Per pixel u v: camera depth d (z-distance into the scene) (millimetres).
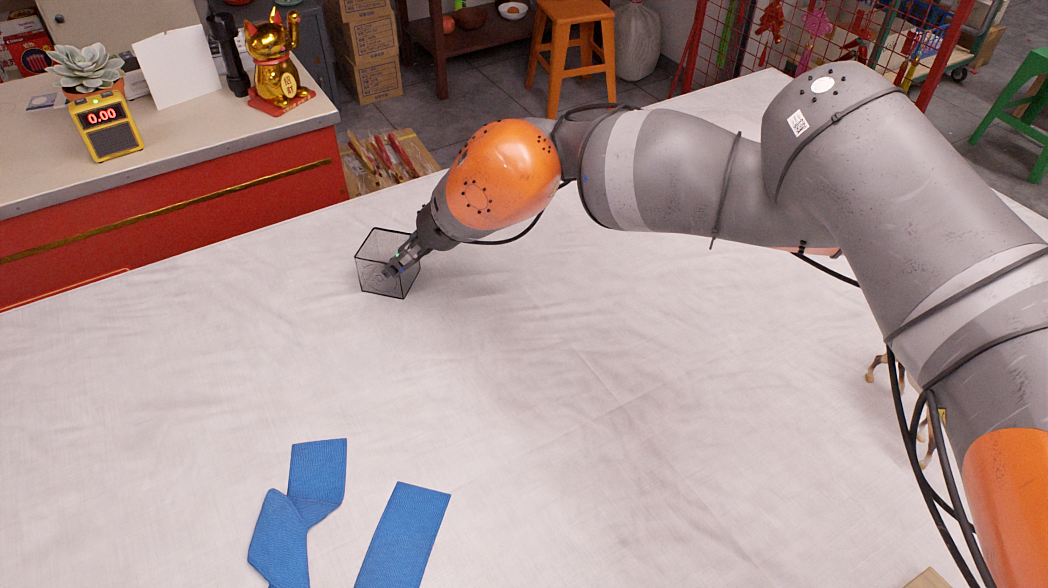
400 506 831
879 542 795
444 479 861
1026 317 441
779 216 659
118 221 1277
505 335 1037
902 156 509
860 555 784
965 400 458
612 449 891
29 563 783
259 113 1350
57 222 1219
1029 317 440
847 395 950
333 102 3120
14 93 1428
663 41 3366
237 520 822
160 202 1297
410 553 788
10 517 825
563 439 903
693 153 677
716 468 869
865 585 758
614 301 1088
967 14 1610
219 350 1020
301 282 1126
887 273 515
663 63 3420
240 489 852
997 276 458
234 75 1360
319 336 1039
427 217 949
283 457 886
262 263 1161
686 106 1535
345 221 1242
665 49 3375
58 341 1035
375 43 3062
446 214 895
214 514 828
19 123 1336
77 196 1197
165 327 1055
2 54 2521
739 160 692
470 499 841
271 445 899
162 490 852
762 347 1016
